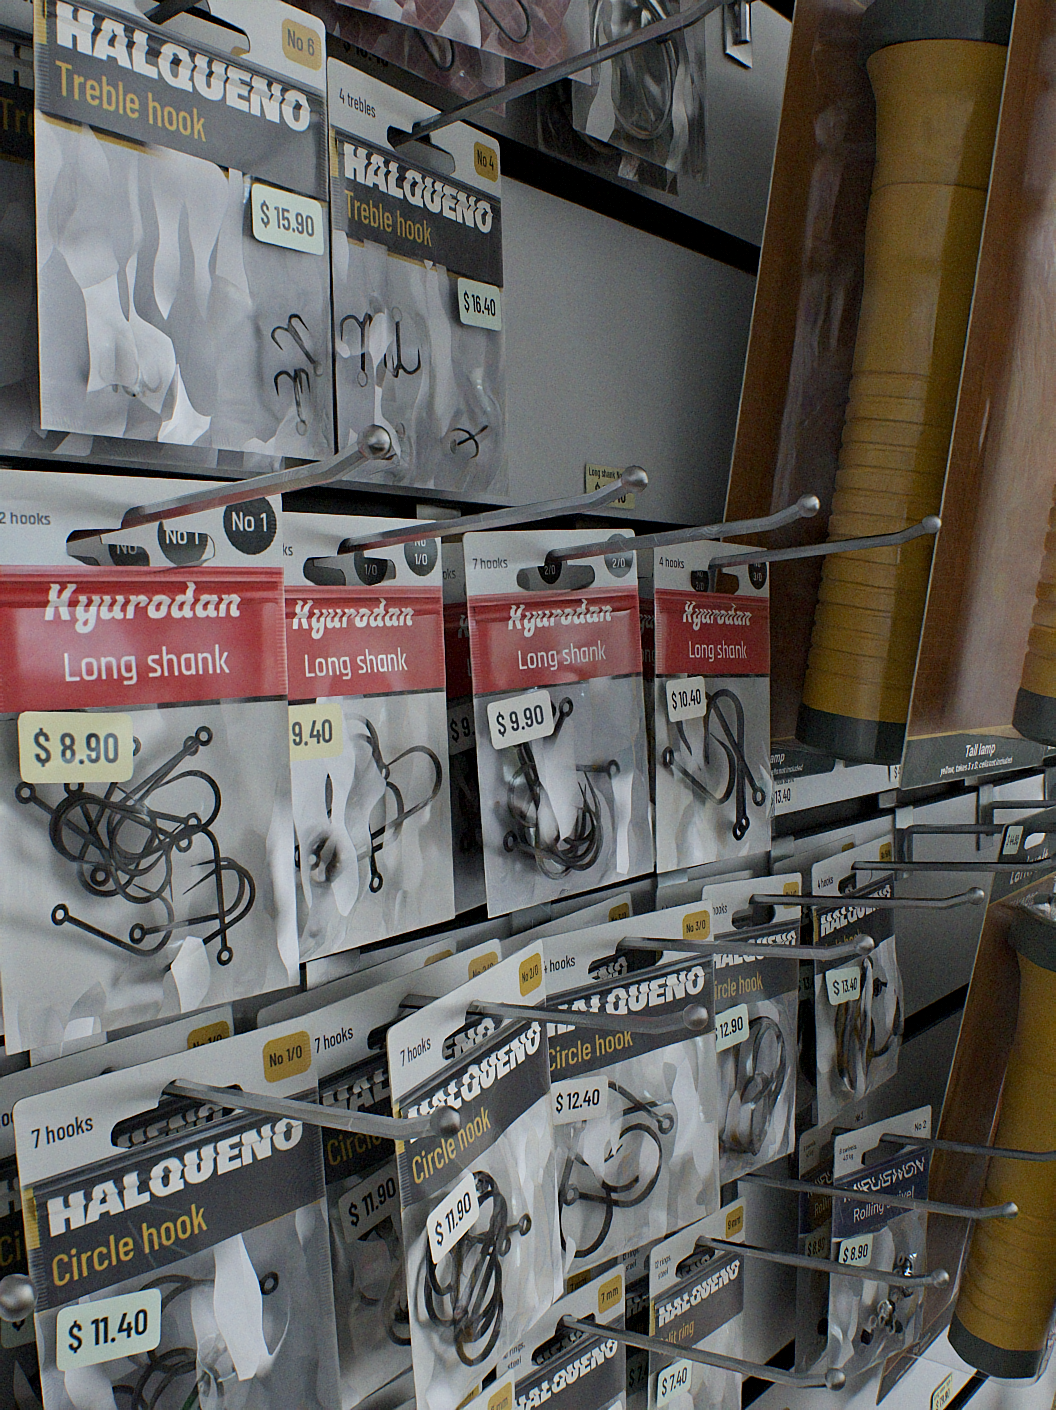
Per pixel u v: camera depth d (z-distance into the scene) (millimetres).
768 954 373
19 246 271
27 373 275
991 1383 763
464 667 377
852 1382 617
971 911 720
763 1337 549
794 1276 569
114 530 257
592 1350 412
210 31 304
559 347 434
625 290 463
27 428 275
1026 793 785
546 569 408
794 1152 563
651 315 475
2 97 265
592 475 447
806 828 599
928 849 673
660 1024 296
